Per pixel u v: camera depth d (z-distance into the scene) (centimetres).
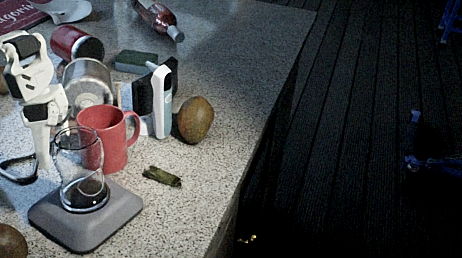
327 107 287.6
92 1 149.2
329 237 195.9
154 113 84.7
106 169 77.9
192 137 85.7
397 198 220.5
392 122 278.2
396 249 194.6
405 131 270.8
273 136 142.2
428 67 349.7
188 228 69.8
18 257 57.4
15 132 86.9
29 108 60.3
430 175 228.8
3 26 126.3
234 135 91.5
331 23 413.2
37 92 60.3
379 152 250.9
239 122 95.6
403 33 405.7
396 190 228.3
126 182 77.5
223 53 123.4
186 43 127.0
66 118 66.1
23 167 78.7
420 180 233.0
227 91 106.2
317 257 186.1
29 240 65.6
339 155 250.2
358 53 367.9
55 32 108.3
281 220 202.2
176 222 70.7
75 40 104.5
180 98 101.9
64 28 108.4
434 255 192.0
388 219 207.7
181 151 85.8
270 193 180.5
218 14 147.9
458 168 244.0
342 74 328.1
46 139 61.1
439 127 277.5
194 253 65.9
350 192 221.2
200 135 86.1
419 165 228.4
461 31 366.0
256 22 144.5
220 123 94.7
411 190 225.9
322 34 389.3
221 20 143.6
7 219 68.6
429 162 227.0
